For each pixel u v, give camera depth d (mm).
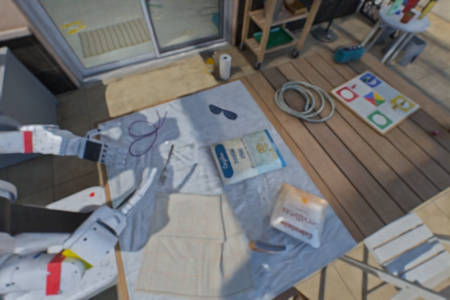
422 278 844
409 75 2191
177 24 2055
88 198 1076
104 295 1168
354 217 700
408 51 2169
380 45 2463
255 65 2183
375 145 853
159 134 861
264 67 2218
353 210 712
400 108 945
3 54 1392
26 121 1352
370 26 2677
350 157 821
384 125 892
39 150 662
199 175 768
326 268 1256
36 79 1671
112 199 716
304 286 1207
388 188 756
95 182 1514
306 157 818
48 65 1724
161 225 673
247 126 890
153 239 652
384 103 960
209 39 2398
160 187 742
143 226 672
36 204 1425
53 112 1738
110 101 1927
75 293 867
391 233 932
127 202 566
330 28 2636
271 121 908
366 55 1166
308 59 1138
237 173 732
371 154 830
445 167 805
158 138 850
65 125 1776
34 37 1531
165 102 956
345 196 738
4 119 1223
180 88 2032
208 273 607
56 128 730
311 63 1121
